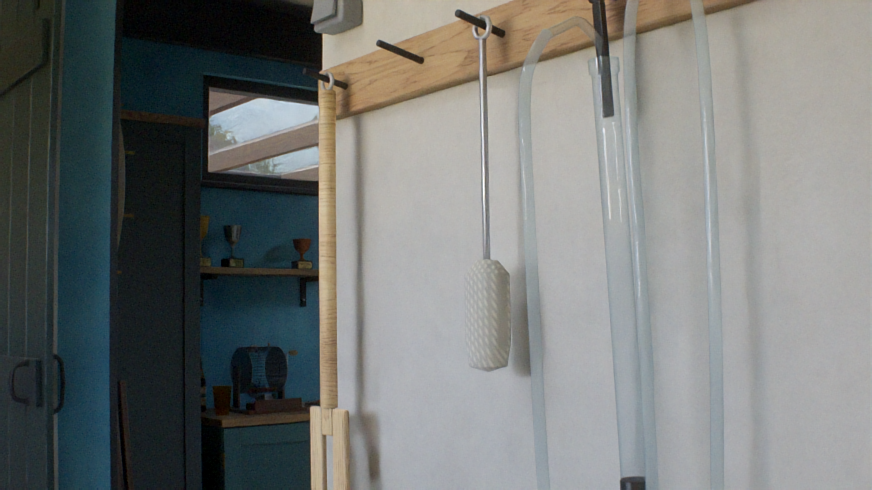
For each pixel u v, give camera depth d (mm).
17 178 2419
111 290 2383
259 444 3503
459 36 1121
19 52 2401
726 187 861
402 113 1232
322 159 1260
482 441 1094
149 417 3243
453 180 1150
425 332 1179
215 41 3956
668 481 896
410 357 1200
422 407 1178
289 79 4227
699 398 874
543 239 1033
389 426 1228
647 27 922
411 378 1197
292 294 4164
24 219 2355
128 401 3200
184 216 3372
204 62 3974
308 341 4197
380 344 1248
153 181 3313
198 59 3957
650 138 929
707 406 867
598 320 970
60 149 2325
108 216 2391
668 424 899
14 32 2513
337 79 1313
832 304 778
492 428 1082
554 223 1022
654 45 929
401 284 1219
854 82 770
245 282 4026
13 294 2408
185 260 3360
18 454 2343
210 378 3895
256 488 3487
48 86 2252
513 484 1053
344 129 1331
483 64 1039
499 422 1074
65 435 2282
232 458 3430
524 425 1044
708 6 859
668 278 907
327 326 1242
